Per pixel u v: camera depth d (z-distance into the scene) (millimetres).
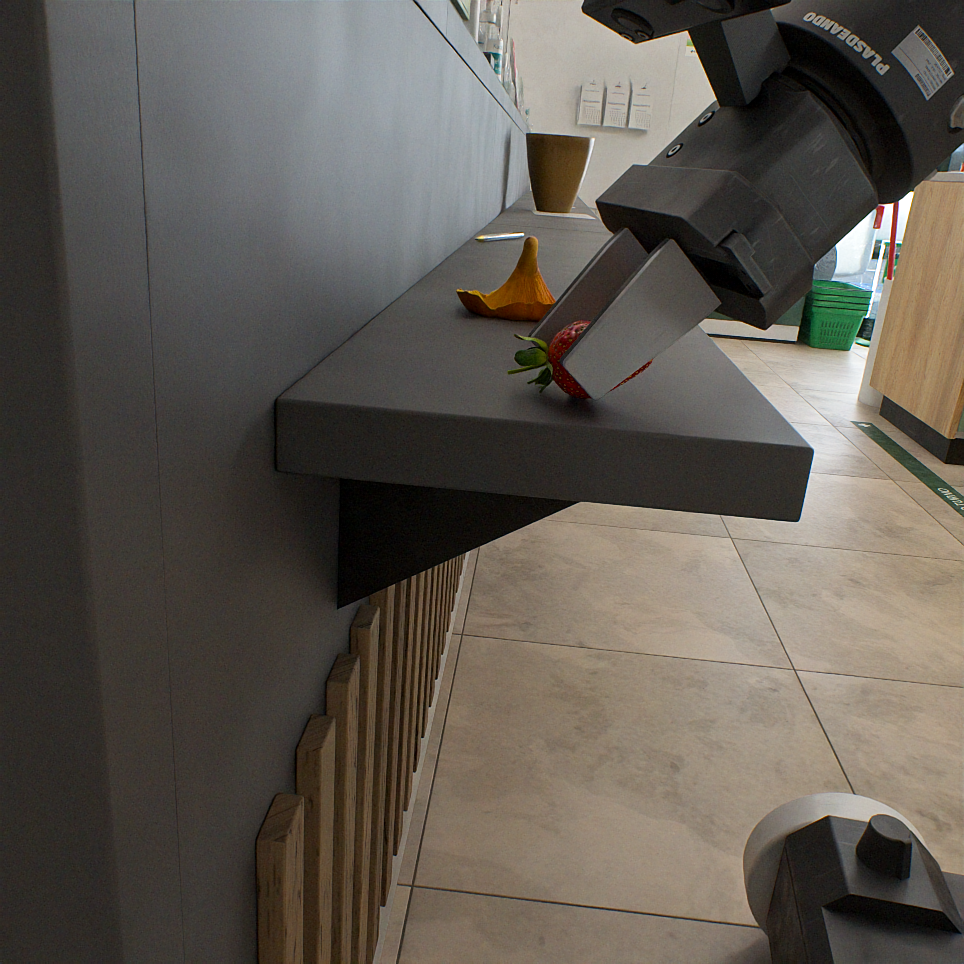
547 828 1150
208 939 314
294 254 339
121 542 212
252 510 317
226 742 313
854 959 755
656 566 1951
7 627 204
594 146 4613
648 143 4587
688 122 4539
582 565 1927
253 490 316
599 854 1113
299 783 426
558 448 327
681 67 4457
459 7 738
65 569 198
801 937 804
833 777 1295
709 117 355
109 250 193
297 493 378
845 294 4666
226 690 307
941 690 1547
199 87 235
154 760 246
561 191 1887
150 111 208
